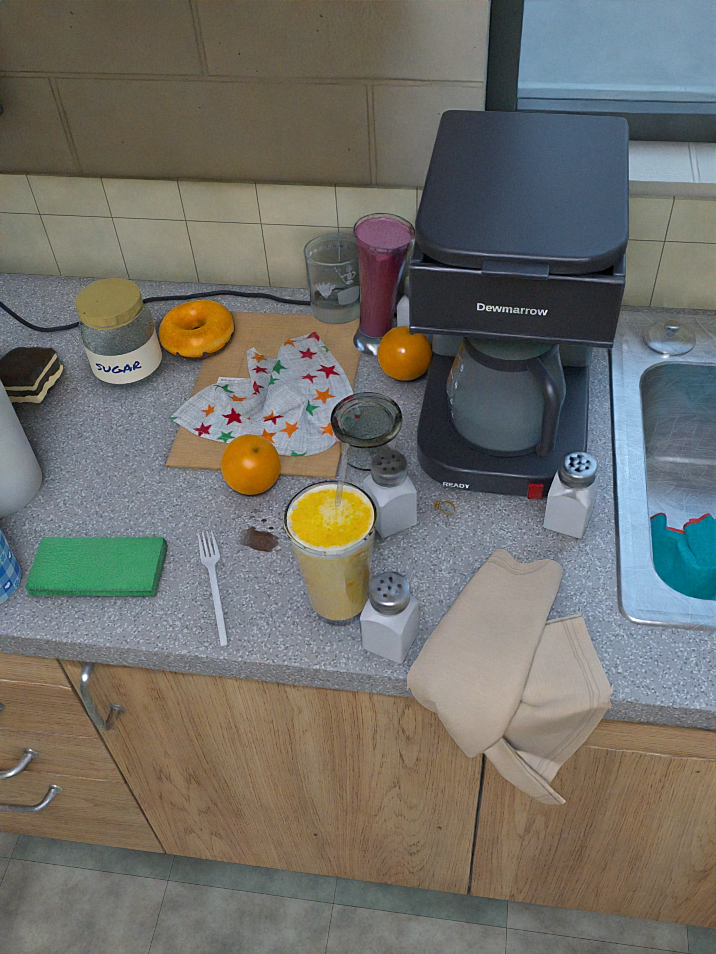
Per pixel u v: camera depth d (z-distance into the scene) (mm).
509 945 1621
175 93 1189
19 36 1162
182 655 987
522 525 1074
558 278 869
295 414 1201
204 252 1358
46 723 1269
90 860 1753
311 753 1217
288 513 916
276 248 1334
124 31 1138
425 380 1240
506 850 1367
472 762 1167
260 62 1142
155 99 1199
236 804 1388
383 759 1198
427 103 1150
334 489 935
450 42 1090
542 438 1015
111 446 1189
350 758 1211
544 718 927
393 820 1345
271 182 1261
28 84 1209
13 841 1783
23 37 1162
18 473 1100
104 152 1268
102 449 1186
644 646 964
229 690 1118
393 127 1180
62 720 1254
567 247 859
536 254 856
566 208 900
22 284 1422
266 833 1460
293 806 1361
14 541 1096
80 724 1255
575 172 940
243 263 1363
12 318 1369
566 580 1022
